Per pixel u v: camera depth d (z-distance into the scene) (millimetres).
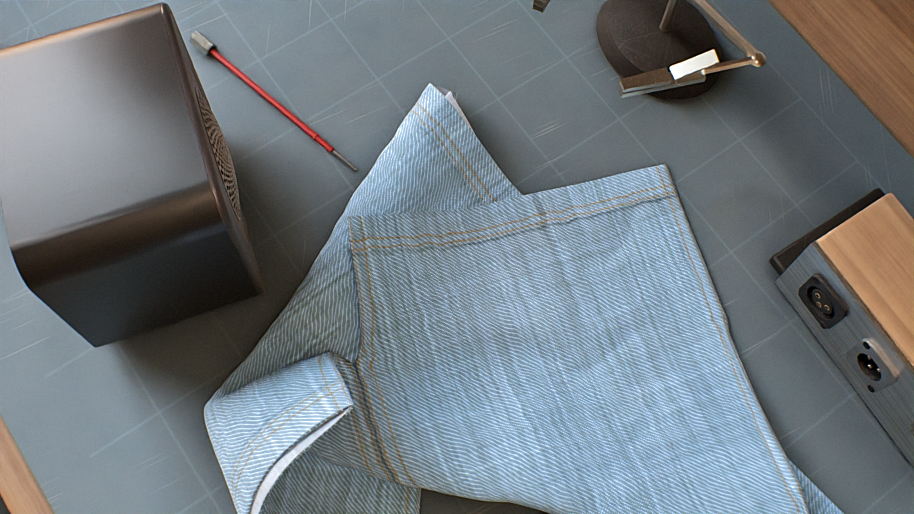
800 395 525
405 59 591
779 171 573
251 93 580
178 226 420
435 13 604
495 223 548
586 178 567
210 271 464
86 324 469
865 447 516
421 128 549
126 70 438
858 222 495
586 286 537
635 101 586
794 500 482
